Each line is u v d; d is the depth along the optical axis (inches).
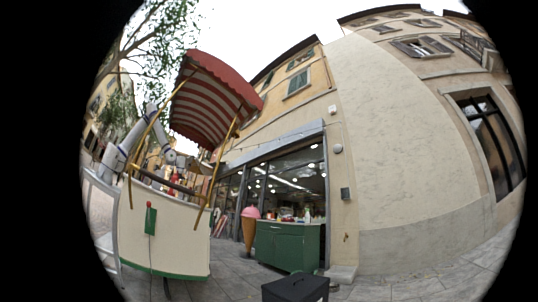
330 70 154.77
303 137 116.63
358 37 160.03
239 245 115.95
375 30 142.52
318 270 68.20
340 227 74.88
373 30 143.34
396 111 79.13
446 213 36.71
